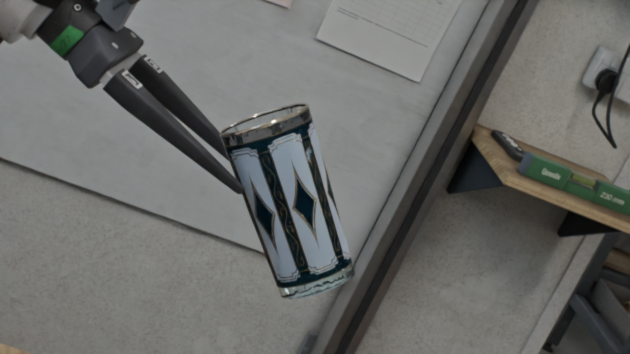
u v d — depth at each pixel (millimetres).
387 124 3155
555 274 3351
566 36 3168
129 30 1373
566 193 3017
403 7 3075
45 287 3173
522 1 3040
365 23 3074
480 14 3107
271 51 3063
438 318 3343
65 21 1314
